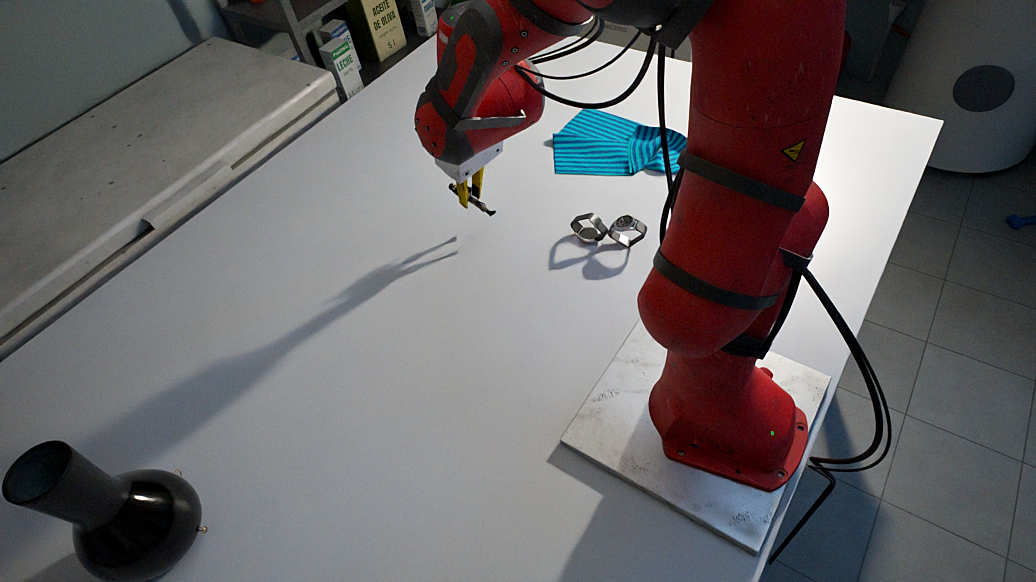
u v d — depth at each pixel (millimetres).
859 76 2837
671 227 566
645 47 2374
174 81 1773
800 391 880
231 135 1558
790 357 935
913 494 1627
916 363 1872
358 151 1397
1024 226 2169
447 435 913
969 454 1679
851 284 1010
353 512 852
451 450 896
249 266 1192
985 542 1535
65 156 1579
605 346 984
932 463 1674
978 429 1720
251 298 1137
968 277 2055
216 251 1231
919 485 1640
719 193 500
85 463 692
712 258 529
